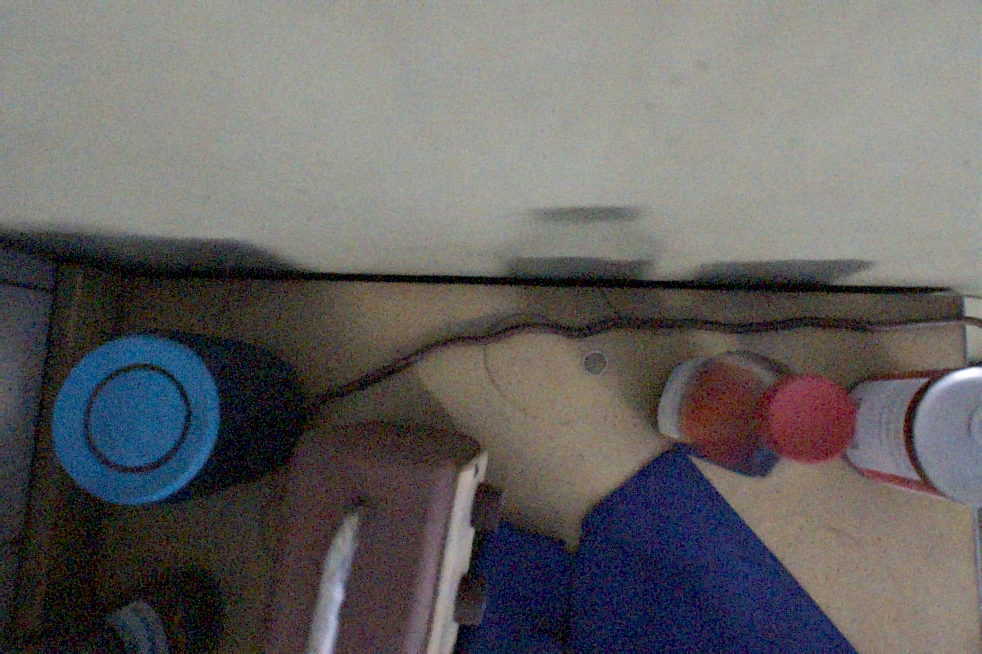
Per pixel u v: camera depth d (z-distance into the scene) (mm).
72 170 269
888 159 235
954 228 324
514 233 358
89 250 429
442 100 198
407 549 316
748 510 462
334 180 275
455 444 378
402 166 256
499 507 387
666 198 289
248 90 193
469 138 227
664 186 273
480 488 392
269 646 311
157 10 153
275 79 186
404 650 310
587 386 474
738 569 455
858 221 316
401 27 158
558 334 476
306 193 294
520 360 477
